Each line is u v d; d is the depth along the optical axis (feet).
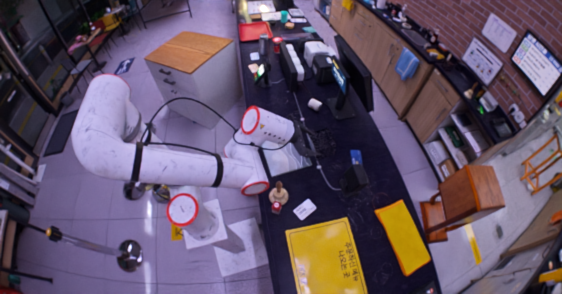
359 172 2.560
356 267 2.308
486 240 4.460
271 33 5.489
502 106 3.705
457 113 4.965
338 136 3.491
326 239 2.550
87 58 11.034
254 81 4.086
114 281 4.298
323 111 3.820
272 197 2.853
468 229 4.823
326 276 2.273
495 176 3.328
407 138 6.999
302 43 4.803
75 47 8.416
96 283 4.151
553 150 6.140
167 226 5.406
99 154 0.977
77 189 5.935
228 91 7.305
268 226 2.681
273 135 1.856
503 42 3.119
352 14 8.948
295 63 3.930
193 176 1.401
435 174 6.045
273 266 2.378
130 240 5.016
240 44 5.287
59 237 2.512
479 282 3.298
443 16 5.049
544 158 5.915
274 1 7.363
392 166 3.129
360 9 8.092
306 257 2.428
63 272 4.091
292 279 2.276
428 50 5.380
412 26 6.524
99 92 1.128
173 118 7.762
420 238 2.421
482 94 3.833
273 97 4.049
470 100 4.113
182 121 7.654
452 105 4.763
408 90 6.466
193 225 2.045
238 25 6.030
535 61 2.205
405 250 2.351
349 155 3.274
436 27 5.550
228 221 5.540
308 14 13.230
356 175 2.533
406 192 2.858
